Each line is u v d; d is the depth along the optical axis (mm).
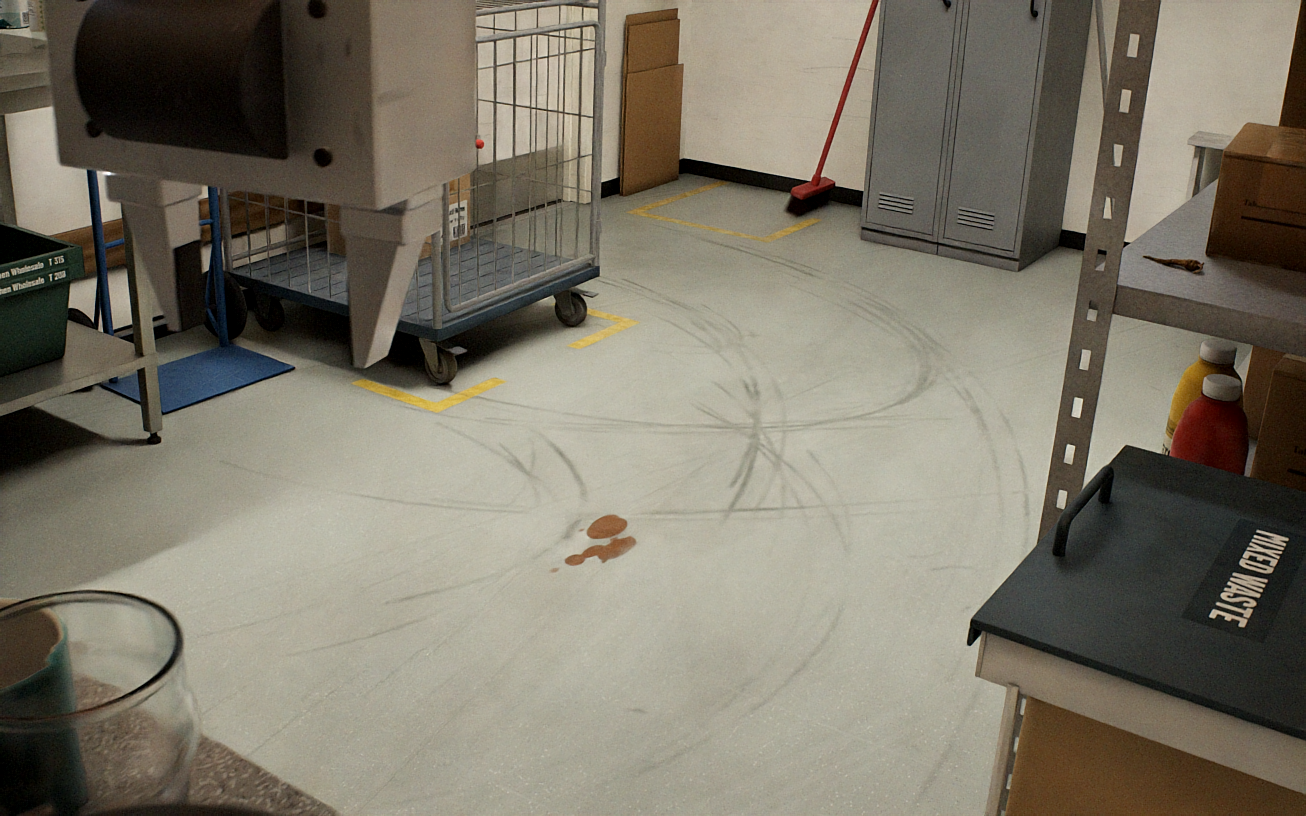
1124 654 939
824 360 3780
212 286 3713
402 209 448
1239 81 4454
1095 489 1110
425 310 3523
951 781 2084
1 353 2868
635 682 2311
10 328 2865
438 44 441
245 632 2409
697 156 5785
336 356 3686
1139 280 1290
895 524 2881
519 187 5090
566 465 3099
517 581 2612
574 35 5088
